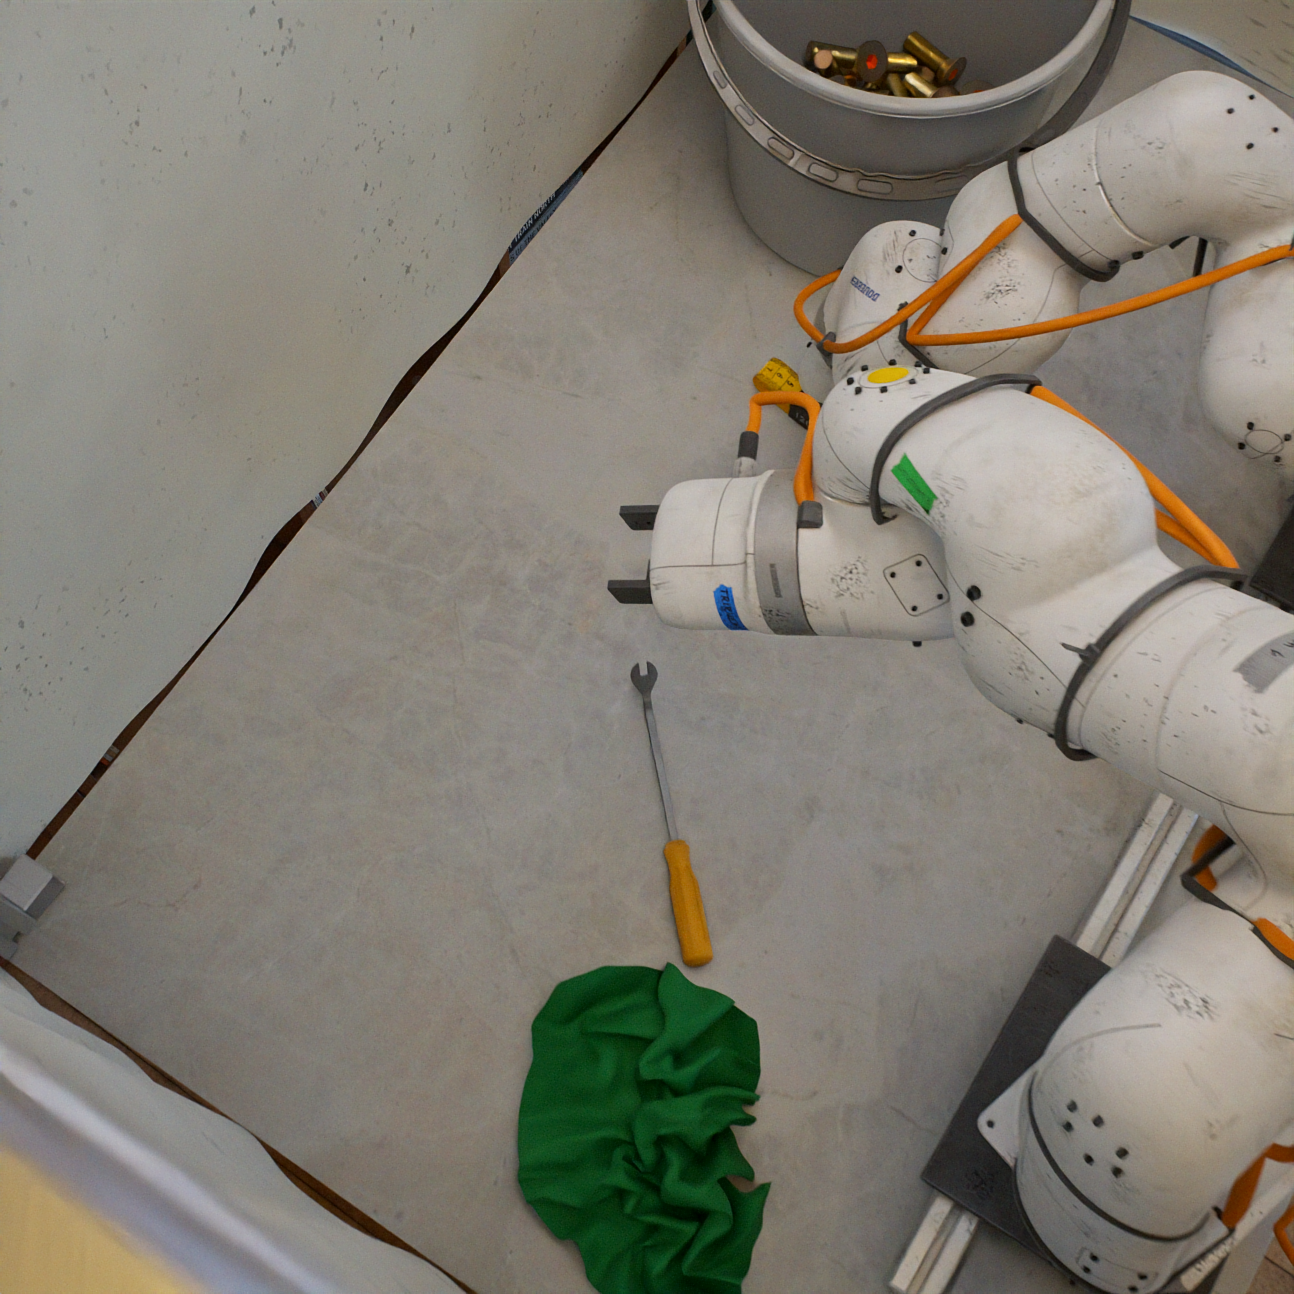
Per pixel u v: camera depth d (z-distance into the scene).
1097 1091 0.587
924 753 1.154
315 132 0.968
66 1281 0.067
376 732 1.154
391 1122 1.058
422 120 1.064
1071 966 1.064
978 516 0.639
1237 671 0.570
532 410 1.250
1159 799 1.112
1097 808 1.140
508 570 1.201
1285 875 0.584
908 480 0.668
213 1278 0.068
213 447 1.059
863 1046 1.079
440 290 1.224
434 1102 1.063
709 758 1.150
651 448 1.239
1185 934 0.604
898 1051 1.078
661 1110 1.016
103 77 0.784
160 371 0.955
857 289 1.034
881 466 0.680
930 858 1.126
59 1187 0.068
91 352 0.879
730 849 1.127
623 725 1.158
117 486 0.969
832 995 1.091
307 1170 1.047
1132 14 1.394
